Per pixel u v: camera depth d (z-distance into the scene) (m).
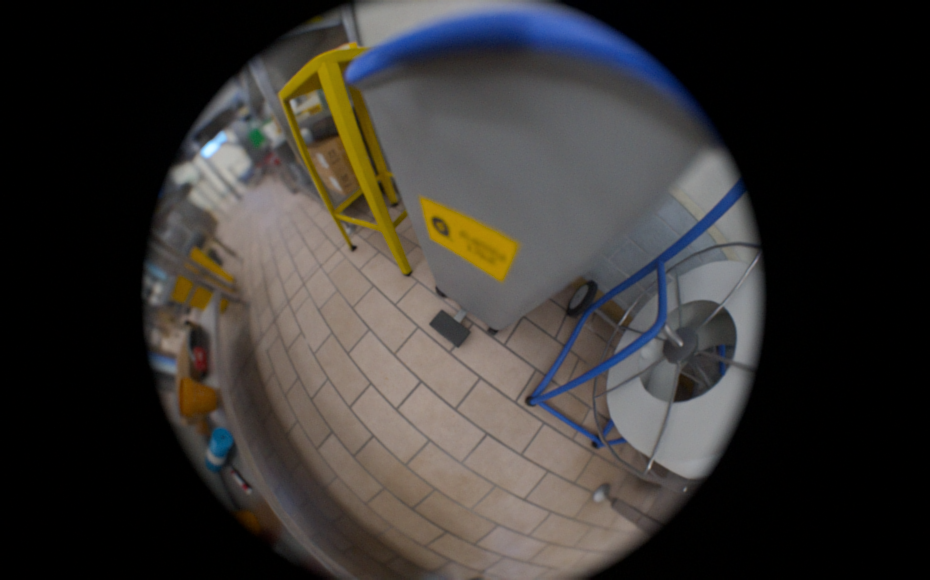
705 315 0.146
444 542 0.213
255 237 0.914
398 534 0.223
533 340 0.500
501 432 0.389
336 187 0.641
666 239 0.214
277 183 1.545
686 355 0.108
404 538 0.216
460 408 0.427
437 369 0.478
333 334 0.531
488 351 0.495
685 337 0.121
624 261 0.348
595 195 0.073
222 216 1.917
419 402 0.437
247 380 0.427
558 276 0.155
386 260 0.658
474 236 0.197
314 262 0.688
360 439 0.381
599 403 0.388
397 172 0.182
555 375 0.448
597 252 0.107
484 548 0.193
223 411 0.177
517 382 0.450
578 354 0.468
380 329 0.536
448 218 0.201
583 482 0.273
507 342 0.503
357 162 0.265
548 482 0.298
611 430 0.338
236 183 4.193
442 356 0.494
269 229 0.918
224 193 3.798
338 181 0.574
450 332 0.489
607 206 0.072
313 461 0.325
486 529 0.236
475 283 0.307
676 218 0.168
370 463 0.347
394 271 0.632
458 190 0.151
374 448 0.371
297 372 0.466
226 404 0.195
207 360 0.231
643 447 0.100
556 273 0.152
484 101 0.066
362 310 0.568
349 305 0.578
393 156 0.159
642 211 0.061
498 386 0.449
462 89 0.064
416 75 0.063
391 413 0.422
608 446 0.150
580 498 0.245
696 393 0.164
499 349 0.495
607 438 0.329
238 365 0.453
